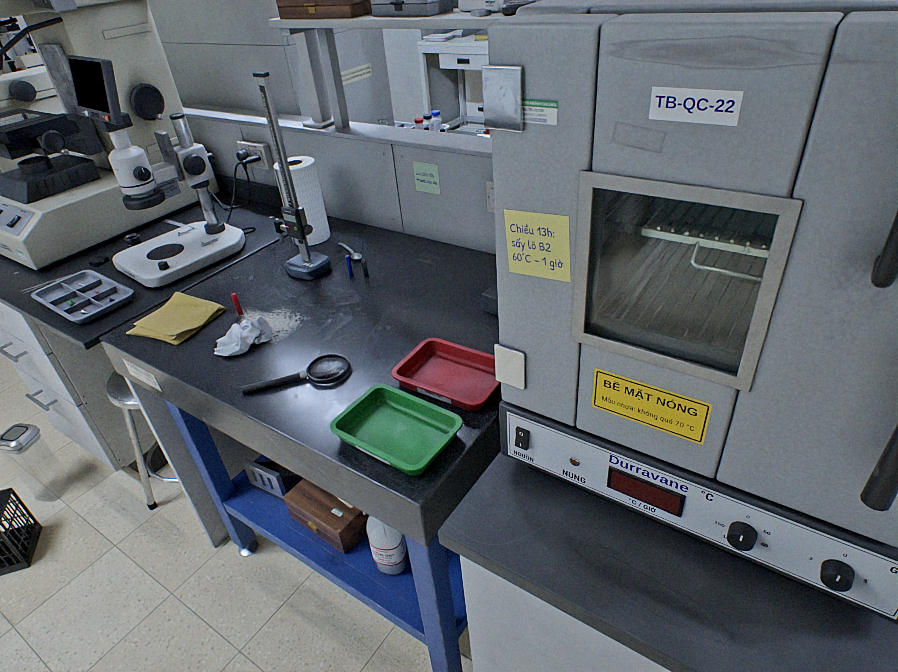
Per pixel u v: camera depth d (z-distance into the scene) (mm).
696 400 616
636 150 516
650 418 664
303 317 1272
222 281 1442
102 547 1792
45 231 1542
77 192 1631
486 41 4048
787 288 503
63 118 1549
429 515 860
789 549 648
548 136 557
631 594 696
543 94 538
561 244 611
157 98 1698
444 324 1203
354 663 1442
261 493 1590
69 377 1697
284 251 1553
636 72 482
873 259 454
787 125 441
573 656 808
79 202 1591
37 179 1586
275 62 1731
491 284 1320
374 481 874
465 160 1356
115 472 2050
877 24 384
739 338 838
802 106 429
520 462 847
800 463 584
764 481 620
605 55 489
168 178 1444
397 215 1576
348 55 1872
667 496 707
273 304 1329
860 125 416
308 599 1593
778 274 498
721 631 652
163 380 1175
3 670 1502
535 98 545
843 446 549
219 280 1448
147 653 1507
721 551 732
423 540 878
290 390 1068
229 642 1512
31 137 1502
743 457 620
